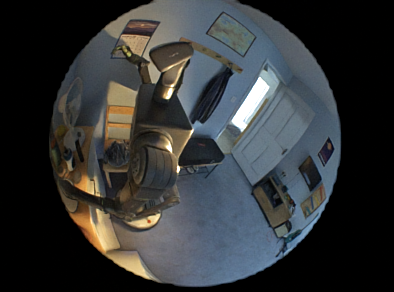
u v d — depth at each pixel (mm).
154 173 249
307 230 821
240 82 1424
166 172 268
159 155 273
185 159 1366
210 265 866
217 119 1781
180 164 1377
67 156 305
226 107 1672
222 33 837
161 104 386
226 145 3079
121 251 582
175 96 486
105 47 530
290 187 1751
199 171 2081
